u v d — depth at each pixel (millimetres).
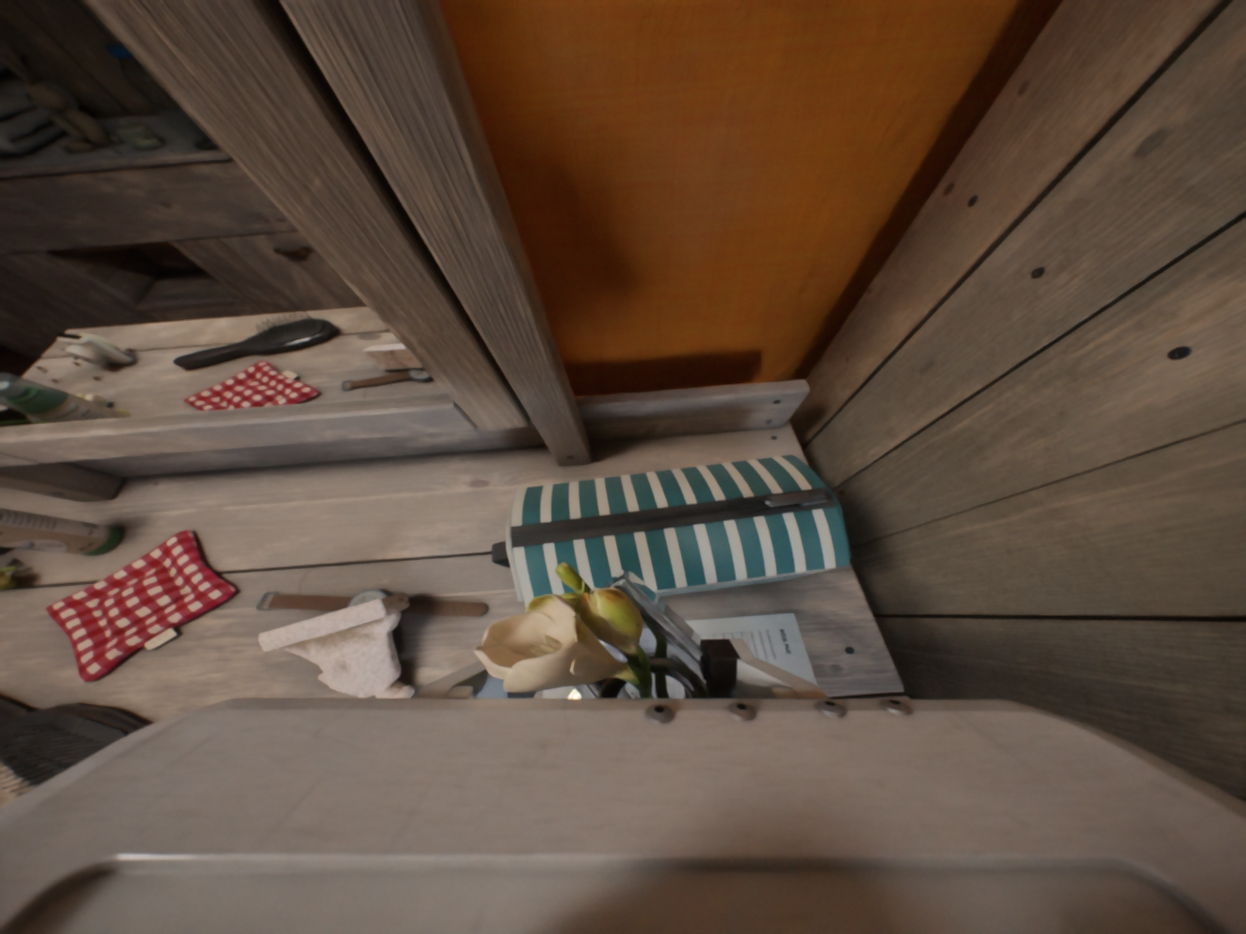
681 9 209
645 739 76
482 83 233
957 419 293
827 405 474
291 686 351
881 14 219
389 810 60
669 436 479
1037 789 65
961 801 62
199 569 405
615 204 308
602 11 208
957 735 77
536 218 314
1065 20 198
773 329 464
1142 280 183
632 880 52
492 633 114
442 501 445
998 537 273
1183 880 50
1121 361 194
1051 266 218
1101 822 59
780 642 351
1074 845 55
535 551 276
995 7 220
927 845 55
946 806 61
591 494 307
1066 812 60
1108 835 57
